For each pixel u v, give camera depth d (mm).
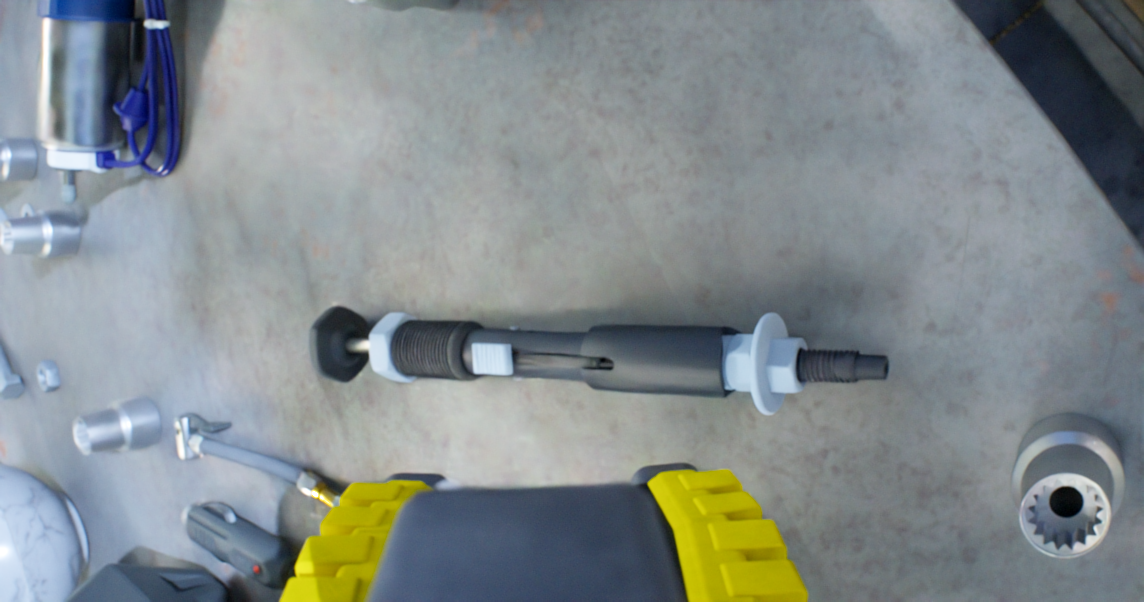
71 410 525
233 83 389
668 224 278
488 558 61
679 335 256
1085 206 212
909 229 238
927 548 245
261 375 401
